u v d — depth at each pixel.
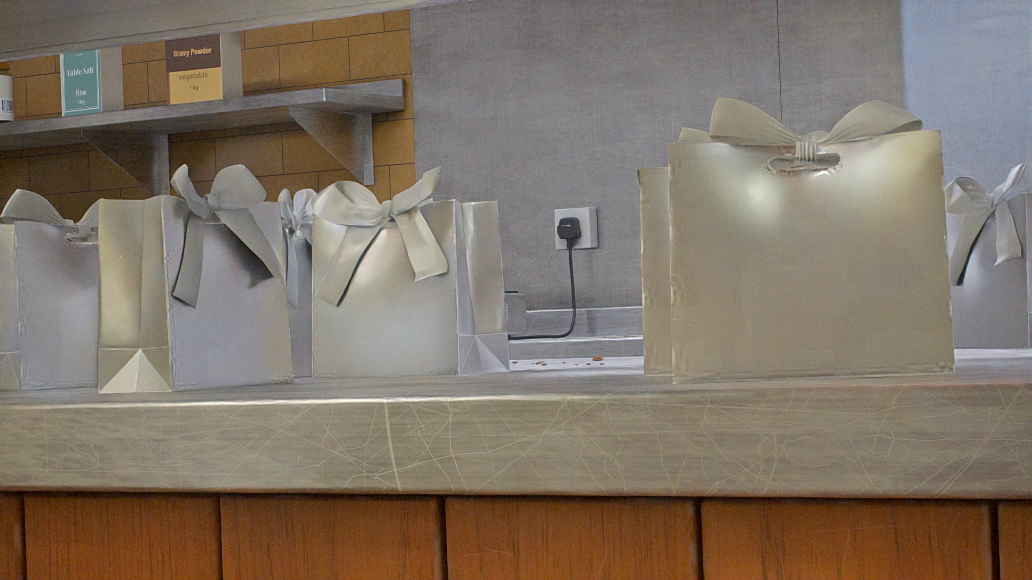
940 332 0.914
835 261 0.923
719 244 0.929
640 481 0.857
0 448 1.034
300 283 1.401
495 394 0.894
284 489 0.948
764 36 4.590
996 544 0.813
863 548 0.832
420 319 1.289
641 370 1.220
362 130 5.119
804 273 0.924
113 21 1.801
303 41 5.211
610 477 0.864
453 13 4.990
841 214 0.926
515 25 4.905
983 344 1.493
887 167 0.923
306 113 4.946
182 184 1.146
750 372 0.924
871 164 0.926
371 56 5.109
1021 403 0.778
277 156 5.253
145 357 1.148
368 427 0.924
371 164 5.106
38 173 5.653
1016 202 1.457
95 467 1.003
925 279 0.916
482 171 4.953
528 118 4.889
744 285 0.927
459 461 0.901
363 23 5.120
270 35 5.262
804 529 0.844
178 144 5.411
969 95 4.359
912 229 0.918
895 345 0.916
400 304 1.300
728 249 0.929
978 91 4.350
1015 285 1.453
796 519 0.846
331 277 1.332
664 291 1.072
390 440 0.918
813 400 0.819
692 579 0.870
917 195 0.918
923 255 0.916
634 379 1.031
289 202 1.370
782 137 0.955
